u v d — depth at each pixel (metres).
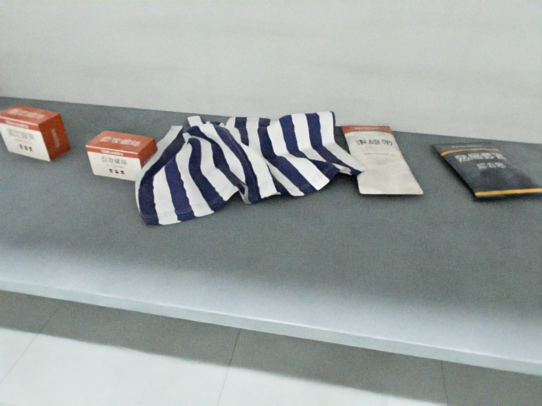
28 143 0.656
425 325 0.411
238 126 0.766
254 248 0.500
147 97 0.858
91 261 0.478
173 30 0.770
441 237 0.522
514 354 0.386
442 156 0.694
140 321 0.654
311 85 0.782
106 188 0.602
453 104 0.756
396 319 0.417
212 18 0.745
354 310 0.425
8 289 0.463
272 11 0.721
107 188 0.602
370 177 0.609
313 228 0.533
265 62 0.773
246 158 0.622
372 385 0.572
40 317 0.658
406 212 0.564
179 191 0.583
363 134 0.718
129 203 0.572
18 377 0.574
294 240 0.514
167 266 0.473
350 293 0.444
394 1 0.679
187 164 0.627
